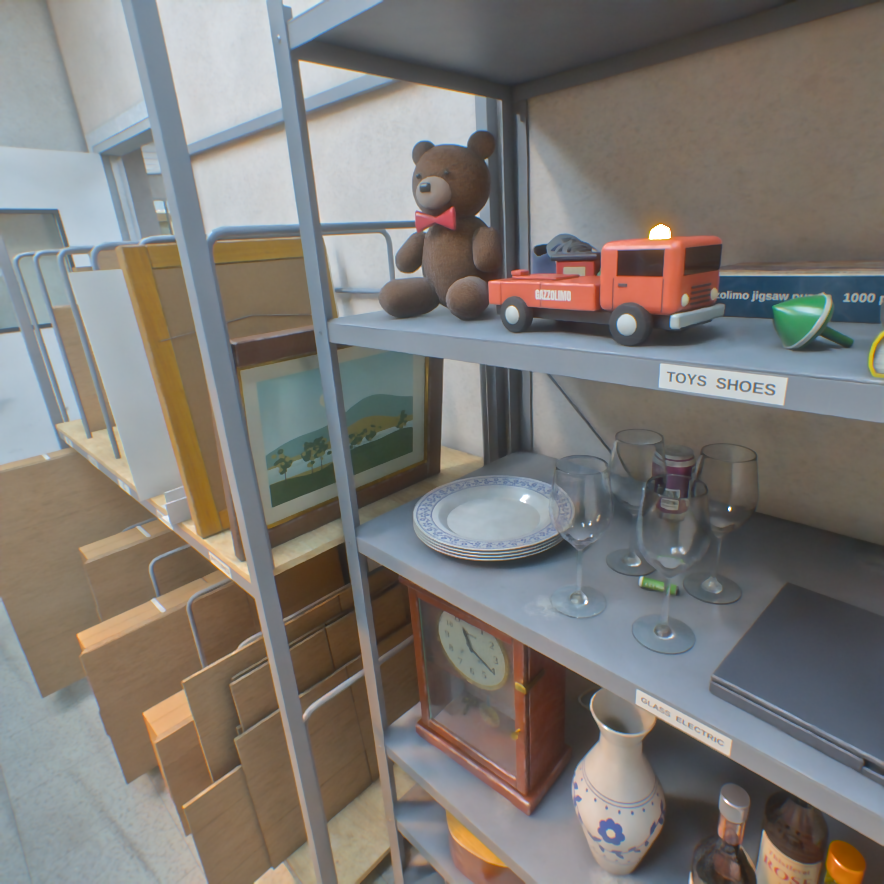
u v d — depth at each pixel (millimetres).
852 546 838
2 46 2473
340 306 1643
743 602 728
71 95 2669
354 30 725
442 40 779
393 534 952
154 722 1390
